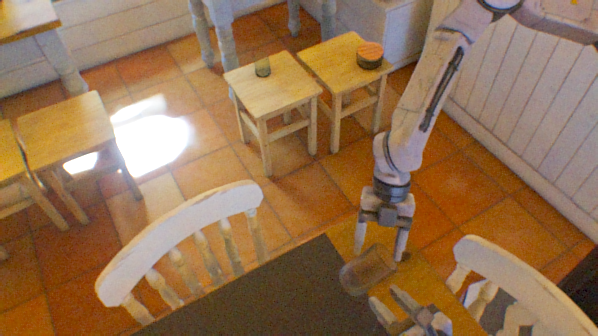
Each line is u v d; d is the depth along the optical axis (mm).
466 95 2282
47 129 1822
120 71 2741
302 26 3004
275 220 2053
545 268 1882
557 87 1801
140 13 2696
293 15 2795
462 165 2235
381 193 801
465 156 2271
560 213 2050
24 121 1853
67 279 1890
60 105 1910
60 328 1761
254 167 2251
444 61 768
